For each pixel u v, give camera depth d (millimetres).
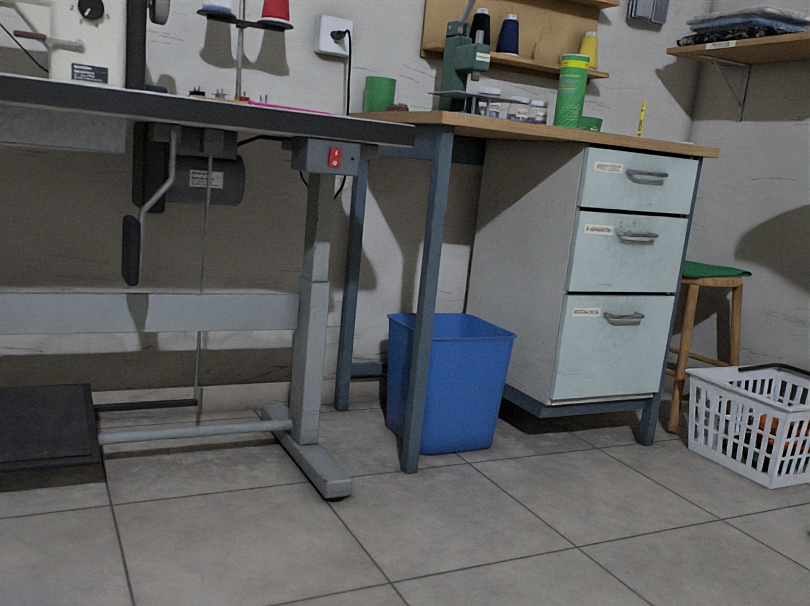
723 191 2361
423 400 1651
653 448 1997
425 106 2030
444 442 1801
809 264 2105
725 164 2354
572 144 1729
